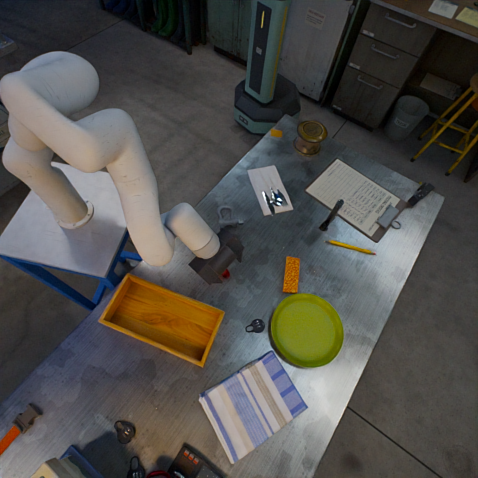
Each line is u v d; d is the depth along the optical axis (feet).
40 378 2.459
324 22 6.879
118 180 1.898
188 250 3.073
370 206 3.440
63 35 9.504
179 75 8.892
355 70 7.112
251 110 7.290
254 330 2.702
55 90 1.588
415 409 5.093
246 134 7.905
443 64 7.659
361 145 7.949
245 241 3.159
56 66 1.631
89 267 2.919
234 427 2.337
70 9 10.220
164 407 2.412
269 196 3.431
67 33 9.566
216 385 2.482
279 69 8.447
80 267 2.914
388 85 6.912
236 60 9.304
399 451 4.799
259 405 2.424
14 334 5.291
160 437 2.317
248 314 2.801
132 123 1.793
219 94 8.592
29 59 8.857
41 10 10.096
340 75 8.272
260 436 2.314
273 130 3.952
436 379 5.335
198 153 7.504
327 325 2.774
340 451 4.754
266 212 3.319
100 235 3.087
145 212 1.965
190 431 2.347
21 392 2.405
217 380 2.526
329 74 7.865
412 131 8.311
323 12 6.743
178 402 2.434
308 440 2.363
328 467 4.648
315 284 2.977
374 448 4.799
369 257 3.152
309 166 3.696
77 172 3.446
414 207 3.490
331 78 7.762
